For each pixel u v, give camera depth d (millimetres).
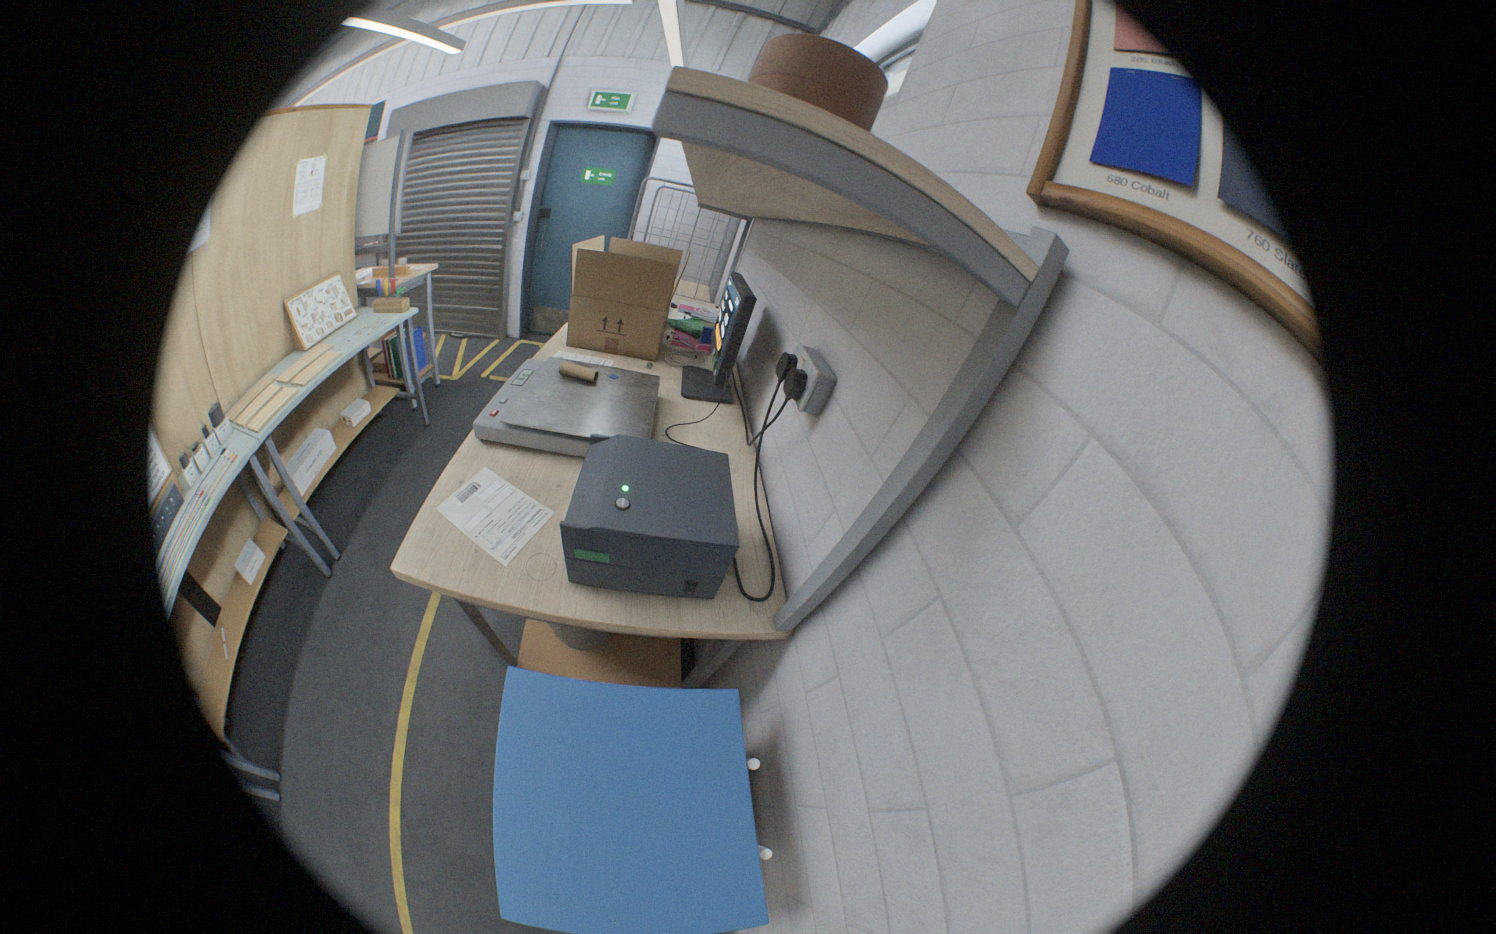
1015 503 239
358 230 746
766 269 1207
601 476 478
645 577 493
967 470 301
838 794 329
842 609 461
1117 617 122
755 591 607
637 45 1167
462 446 603
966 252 180
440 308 2258
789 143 135
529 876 146
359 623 706
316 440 782
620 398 806
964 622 263
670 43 626
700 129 126
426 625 897
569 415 697
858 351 532
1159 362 106
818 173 148
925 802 209
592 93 1379
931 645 293
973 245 175
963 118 254
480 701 811
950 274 334
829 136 130
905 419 406
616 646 1041
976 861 111
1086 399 176
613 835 244
